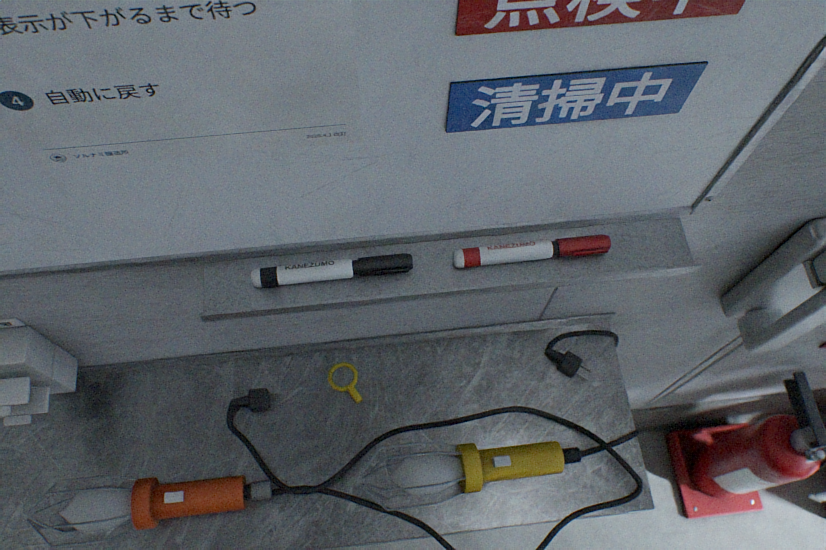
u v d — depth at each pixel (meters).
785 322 0.778
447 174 0.524
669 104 0.469
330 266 0.585
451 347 0.919
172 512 0.793
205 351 0.870
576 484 0.849
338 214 0.562
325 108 0.434
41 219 0.517
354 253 0.609
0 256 0.562
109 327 0.761
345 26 0.372
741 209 0.668
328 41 0.381
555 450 0.826
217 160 0.473
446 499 0.809
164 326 0.776
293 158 0.482
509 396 0.893
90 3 0.339
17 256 0.565
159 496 0.792
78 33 0.356
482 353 0.916
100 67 0.379
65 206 0.505
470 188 0.547
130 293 0.685
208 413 0.879
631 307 0.901
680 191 0.592
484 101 0.443
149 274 0.651
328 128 0.453
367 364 0.908
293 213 0.552
